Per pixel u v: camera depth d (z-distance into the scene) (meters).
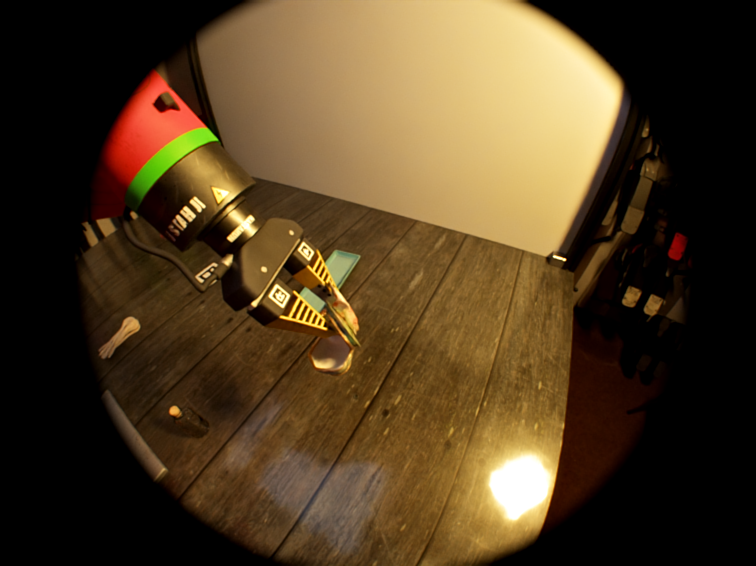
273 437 0.480
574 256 0.789
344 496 0.412
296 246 0.323
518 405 0.521
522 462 0.442
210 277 0.222
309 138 1.047
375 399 0.538
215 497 0.395
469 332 0.656
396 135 0.871
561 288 0.763
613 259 1.318
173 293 0.755
